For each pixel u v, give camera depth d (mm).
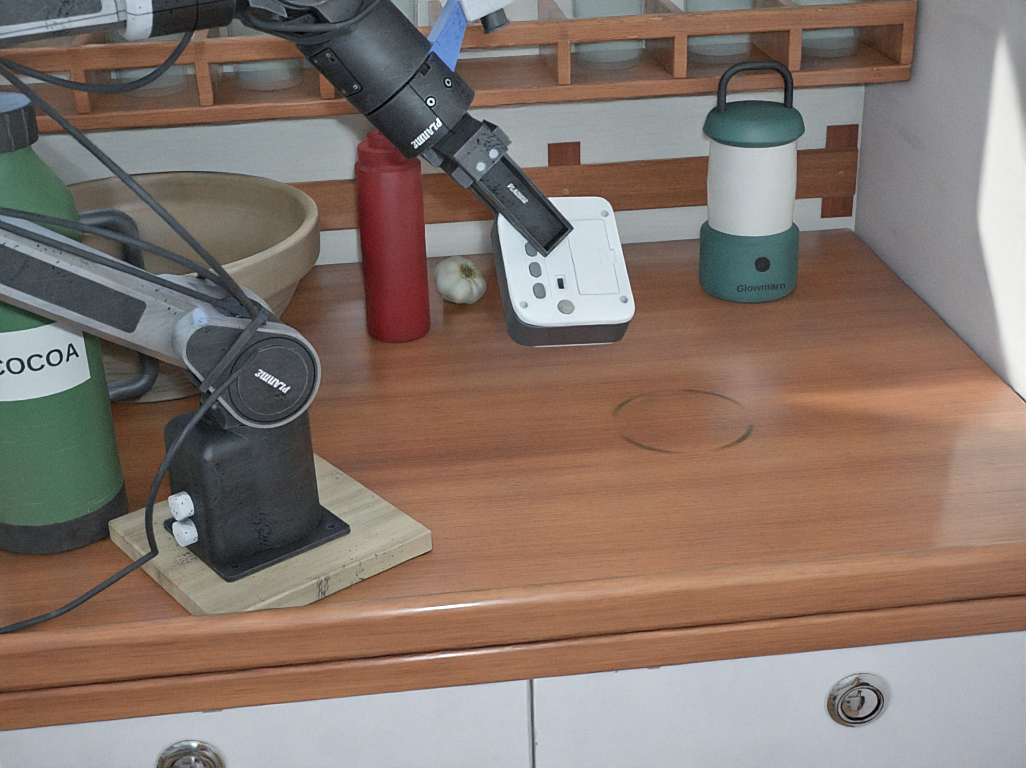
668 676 853
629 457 1028
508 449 1045
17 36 722
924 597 844
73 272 776
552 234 856
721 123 1231
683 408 1096
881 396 1105
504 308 857
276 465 874
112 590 892
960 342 1191
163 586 888
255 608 844
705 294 1304
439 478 1009
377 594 879
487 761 865
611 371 1161
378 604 808
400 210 1174
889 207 1358
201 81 1194
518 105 1367
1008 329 1122
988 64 1120
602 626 826
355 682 822
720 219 1269
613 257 866
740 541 921
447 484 1001
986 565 840
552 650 829
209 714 826
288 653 808
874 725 888
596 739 867
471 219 1402
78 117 1194
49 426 896
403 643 815
